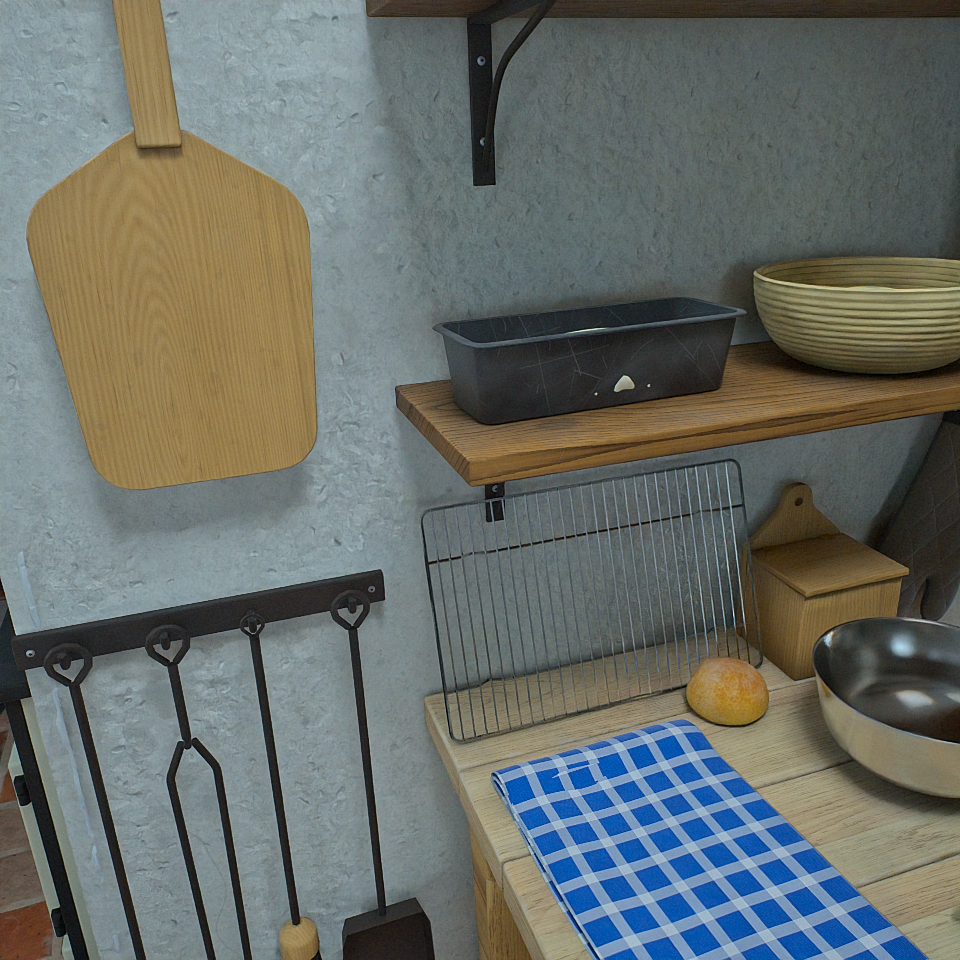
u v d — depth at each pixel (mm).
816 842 789
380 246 842
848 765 883
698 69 885
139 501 850
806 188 974
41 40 702
